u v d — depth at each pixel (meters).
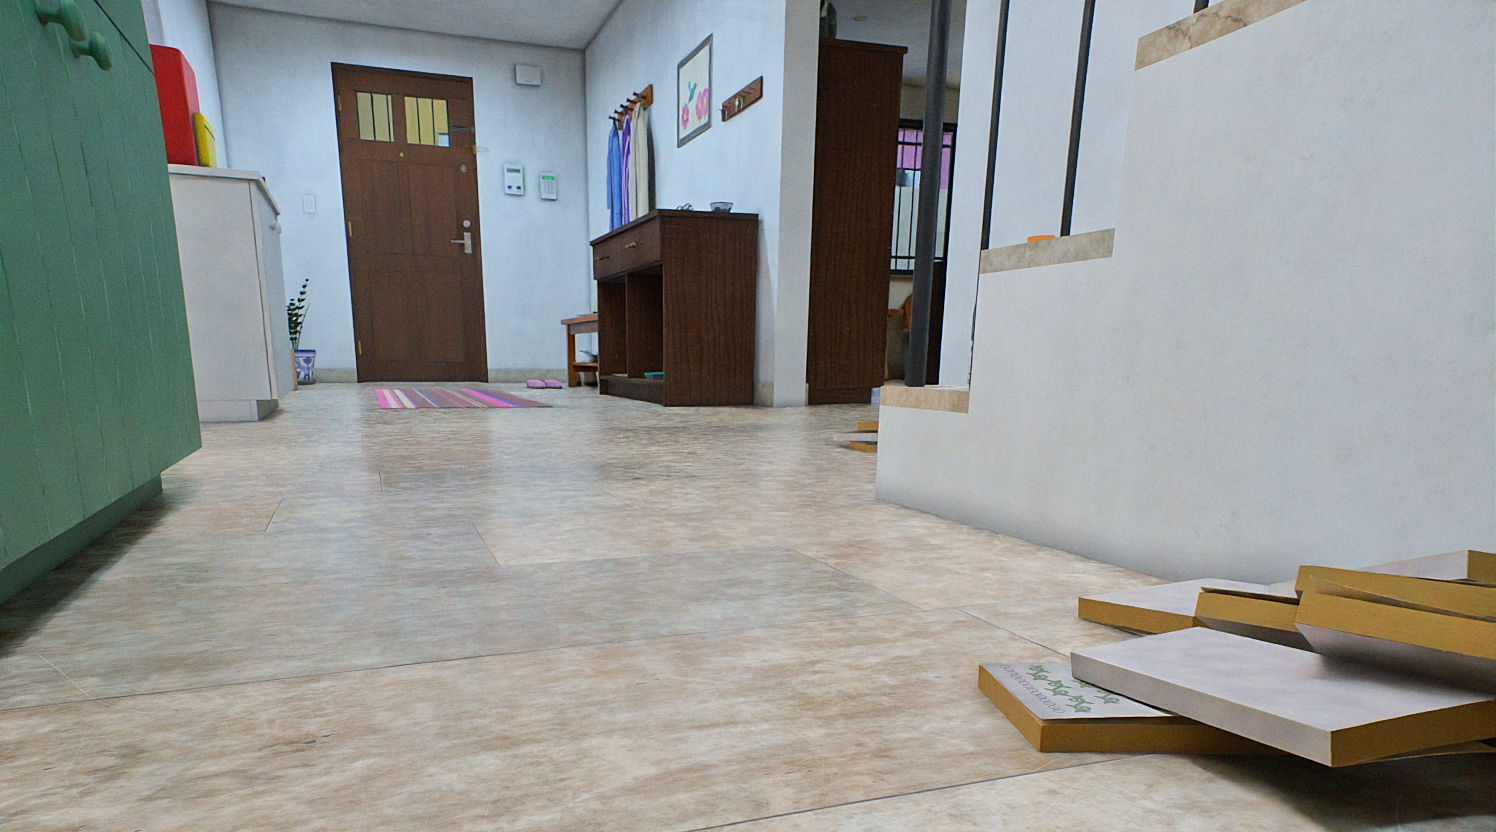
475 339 6.732
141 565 1.009
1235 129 0.854
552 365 6.954
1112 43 2.117
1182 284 0.913
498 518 1.294
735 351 4.020
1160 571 0.960
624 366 5.069
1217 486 0.891
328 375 6.444
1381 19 0.751
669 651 0.719
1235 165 0.855
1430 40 0.724
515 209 6.648
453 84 6.358
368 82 6.188
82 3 1.078
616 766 0.521
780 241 3.799
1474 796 0.506
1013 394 1.152
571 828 0.455
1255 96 0.837
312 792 0.494
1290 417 0.819
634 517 1.304
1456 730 0.475
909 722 0.585
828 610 0.835
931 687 0.646
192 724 0.584
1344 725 0.456
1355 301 0.765
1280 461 0.830
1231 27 0.857
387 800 0.484
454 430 2.727
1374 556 0.763
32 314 0.793
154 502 1.420
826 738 0.560
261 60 5.970
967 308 2.652
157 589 0.909
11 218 0.772
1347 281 0.770
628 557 1.049
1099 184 2.170
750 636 0.757
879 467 1.460
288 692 0.636
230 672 0.676
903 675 0.669
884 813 0.471
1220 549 0.892
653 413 3.541
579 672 0.672
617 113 5.632
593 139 6.530
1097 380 1.023
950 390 1.273
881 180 4.001
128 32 1.277
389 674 0.670
